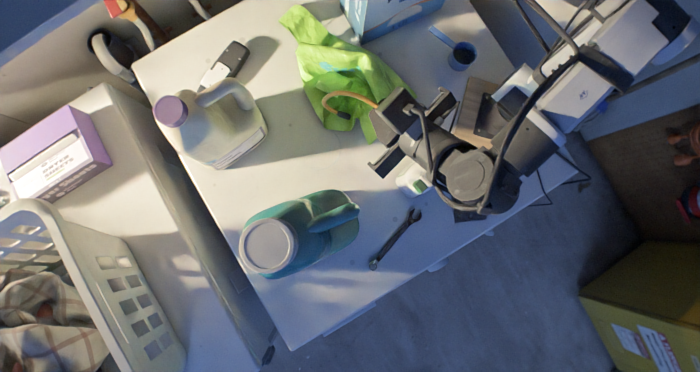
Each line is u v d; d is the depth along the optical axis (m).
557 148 0.406
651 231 1.658
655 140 1.392
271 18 0.808
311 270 0.757
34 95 0.862
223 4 0.975
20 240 0.575
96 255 0.598
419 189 0.549
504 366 1.677
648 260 1.546
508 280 1.717
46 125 0.707
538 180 0.782
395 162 0.552
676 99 1.214
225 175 0.773
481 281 1.714
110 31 0.831
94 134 0.760
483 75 0.803
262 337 0.848
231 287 0.845
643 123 1.406
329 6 0.812
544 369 1.678
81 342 0.574
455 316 1.697
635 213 1.705
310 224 0.531
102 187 0.766
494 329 1.694
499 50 0.809
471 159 0.436
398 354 1.677
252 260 0.473
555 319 1.702
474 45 0.809
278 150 0.780
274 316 0.747
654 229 1.633
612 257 1.734
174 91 0.789
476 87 0.791
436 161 0.461
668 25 0.354
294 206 0.540
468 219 0.768
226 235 0.761
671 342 1.165
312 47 0.727
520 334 1.693
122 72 0.812
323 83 0.721
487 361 1.679
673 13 0.351
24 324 0.560
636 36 0.358
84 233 0.599
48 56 0.783
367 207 0.771
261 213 0.549
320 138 0.784
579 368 1.680
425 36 0.809
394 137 0.541
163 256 0.755
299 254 0.522
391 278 0.758
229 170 0.774
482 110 0.767
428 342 1.684
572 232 1.743
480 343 1.687
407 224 0.764
